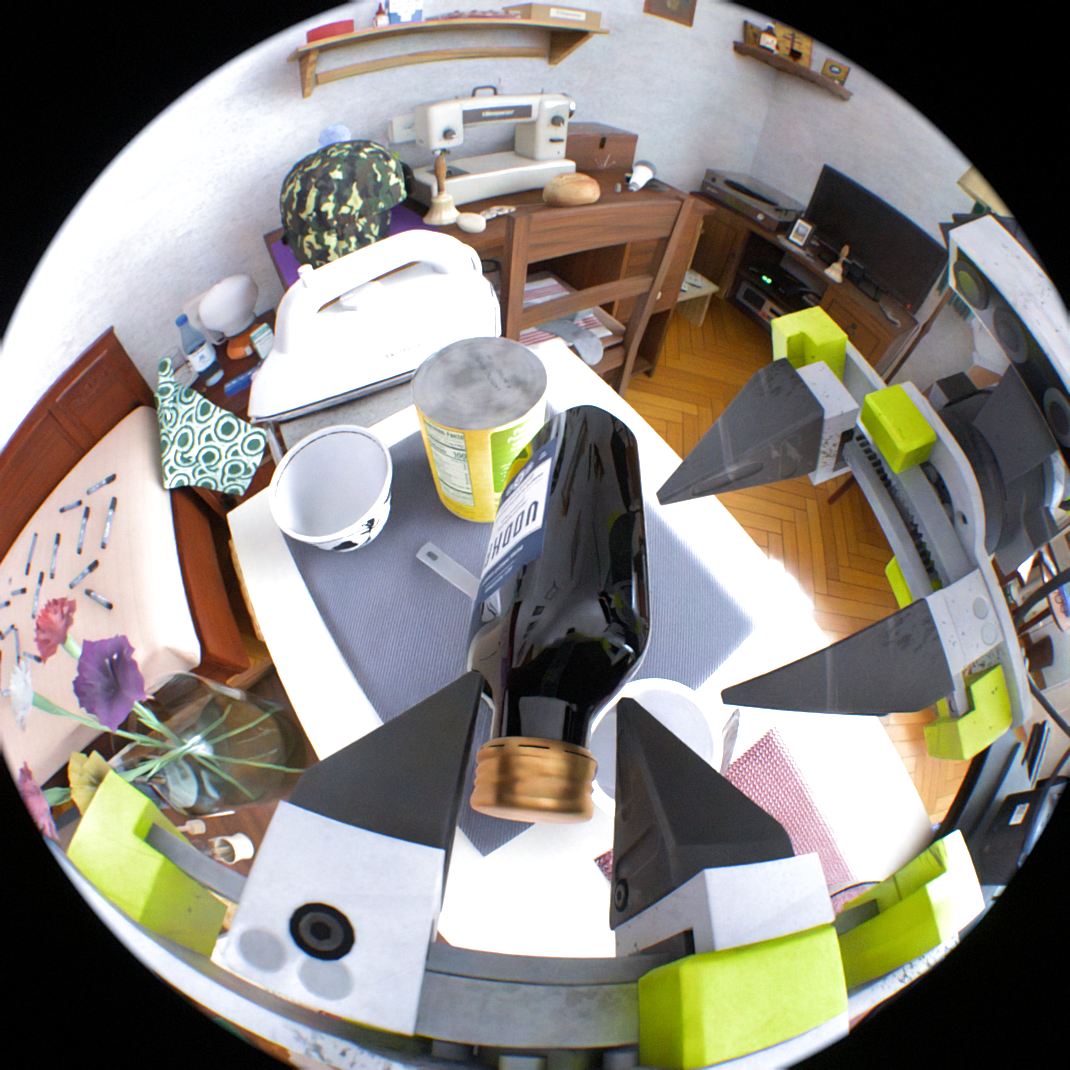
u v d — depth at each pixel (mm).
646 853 67
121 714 153
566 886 208
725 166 1336
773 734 251
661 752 87
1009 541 81
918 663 73
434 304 331
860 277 1189
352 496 295
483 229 692
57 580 566
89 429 713
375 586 282
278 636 262
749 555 307
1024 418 57
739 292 1638
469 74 632
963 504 81
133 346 709
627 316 1168
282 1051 266
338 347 318
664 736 94
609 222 601
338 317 306
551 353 385
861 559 1284
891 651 79
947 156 473
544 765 92
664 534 310
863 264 1116
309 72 373
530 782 90
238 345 843
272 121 486
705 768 82
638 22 538
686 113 997
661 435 1436
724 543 310
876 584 1246
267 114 457
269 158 580
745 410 124
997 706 65
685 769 81
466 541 299
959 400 100
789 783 236
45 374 486
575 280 1159
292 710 465
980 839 153
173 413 729
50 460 631
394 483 316
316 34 263
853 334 1209
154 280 622
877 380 112
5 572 532
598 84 794
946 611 75
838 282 1160
